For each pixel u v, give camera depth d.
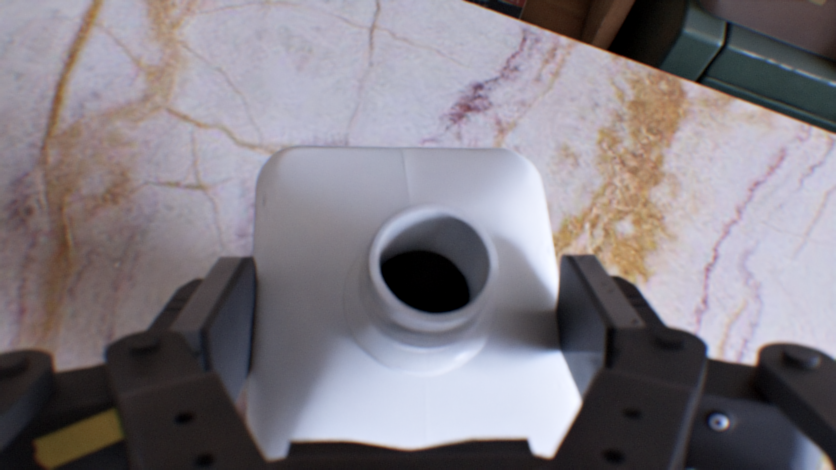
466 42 0.425
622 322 0.117
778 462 0.103
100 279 0.328
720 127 0.422
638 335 0.111
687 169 0.404
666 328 0.110
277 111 0.384
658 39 0.627
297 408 0.136
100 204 0.345
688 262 0.376
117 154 0.359
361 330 0.137
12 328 0.312
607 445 0.076
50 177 0.348
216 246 0.343
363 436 0.135
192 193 0.355
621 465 0.073
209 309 0.122
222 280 0.134
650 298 0.363
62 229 0.336
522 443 0.088
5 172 0.346
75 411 0.100
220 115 0.378
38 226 0.335
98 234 0.338
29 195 0.342
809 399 0.093
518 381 0.142
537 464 0.082
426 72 0.410
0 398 0.093
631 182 0.395
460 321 0.123
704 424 0.105
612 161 0.399
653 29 0.665
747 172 0.409
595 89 0.422
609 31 0.741
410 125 0.392
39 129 0.359
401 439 0.136
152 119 0.371
